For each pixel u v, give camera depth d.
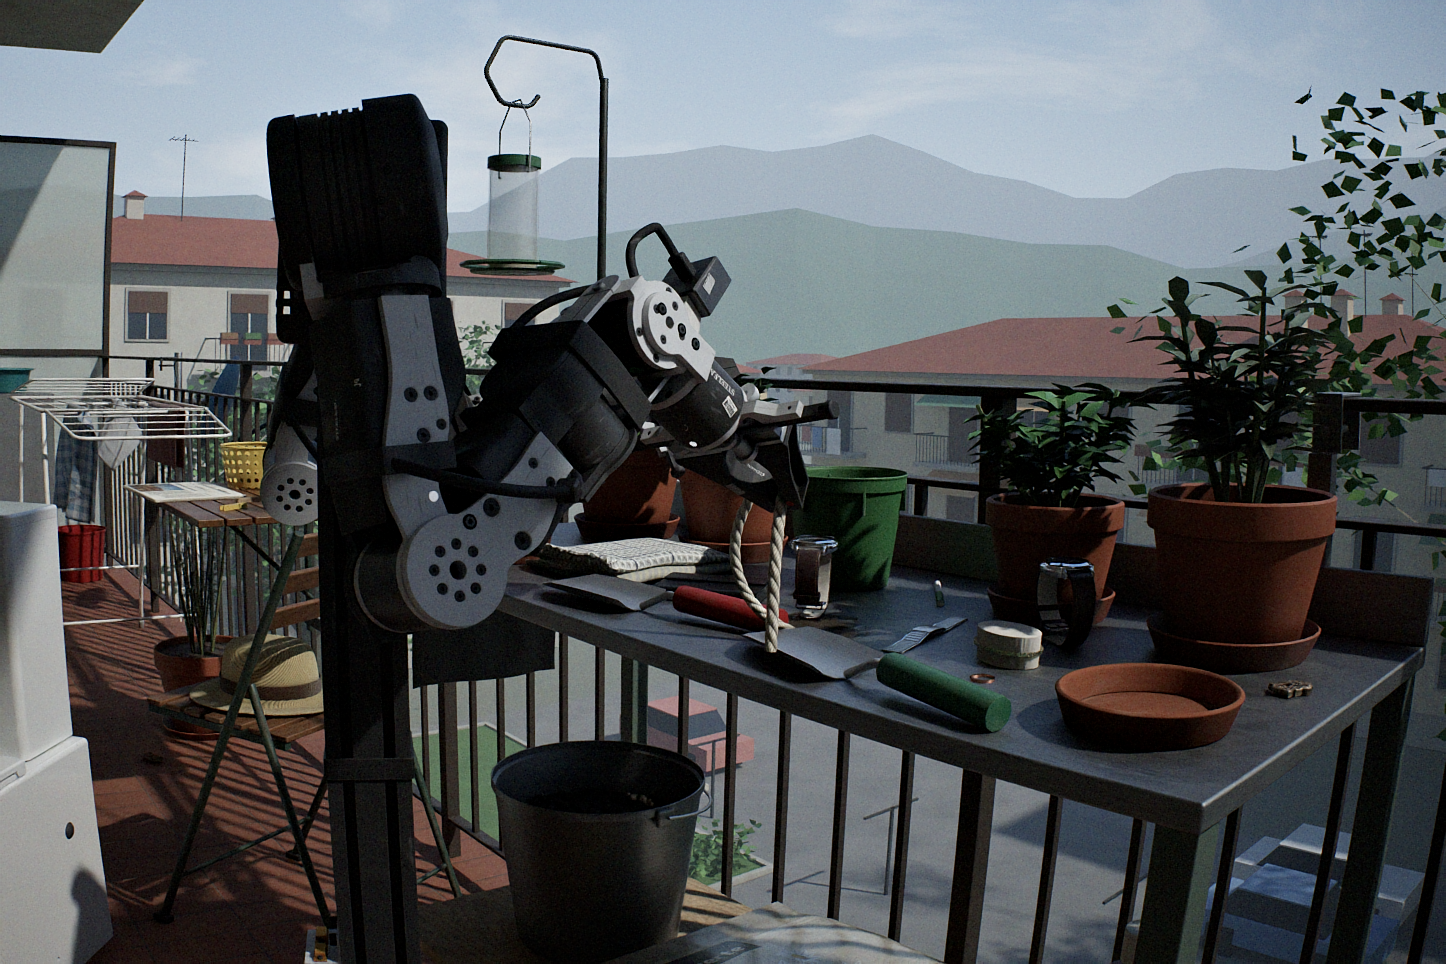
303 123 0.613
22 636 1.677
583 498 0.667
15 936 1.502
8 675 1.655
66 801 1.722
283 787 1.784
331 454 0.615
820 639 0.913
